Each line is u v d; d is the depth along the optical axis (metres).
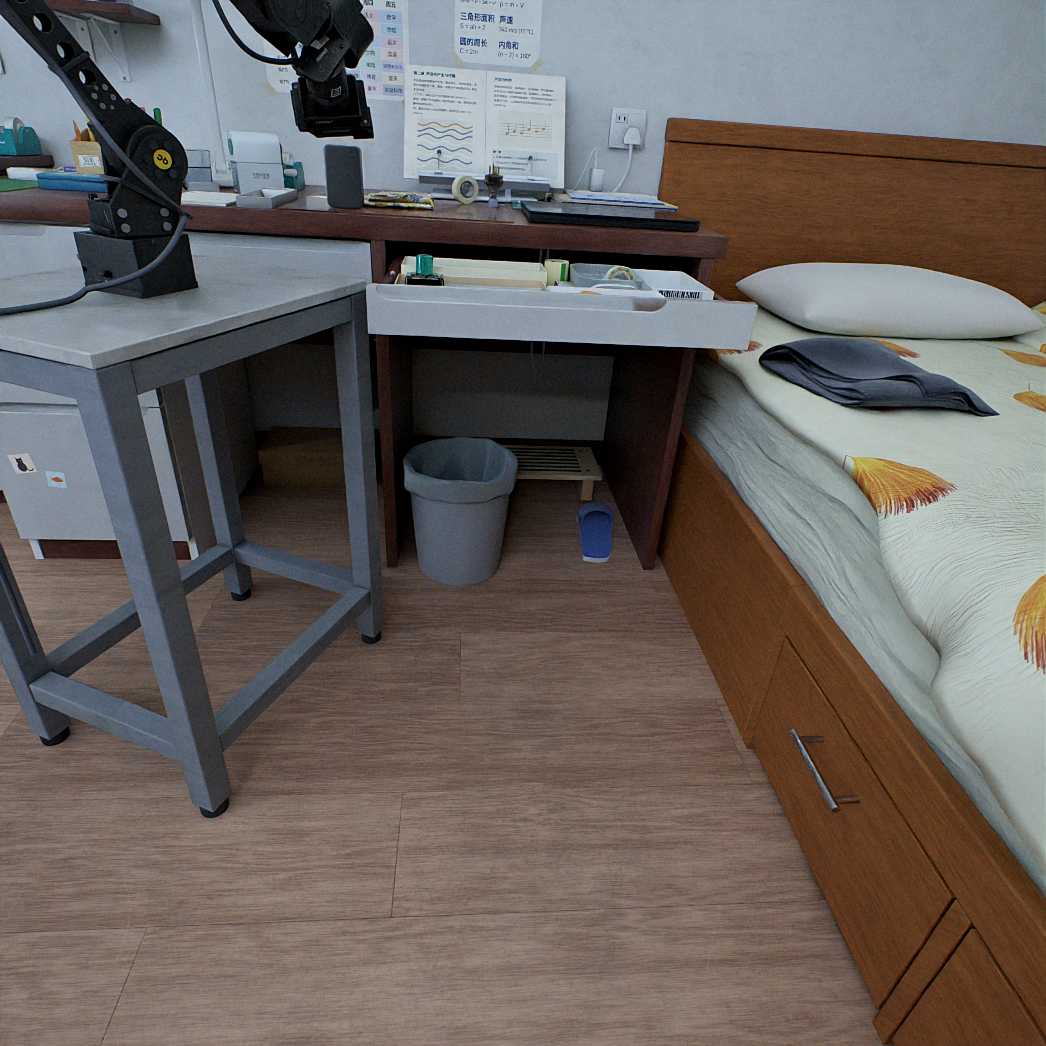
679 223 1.259
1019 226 1.801
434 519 1.418
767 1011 0.798
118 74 1.532
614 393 1.931
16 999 0.761
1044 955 0.565
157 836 0.943
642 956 0.844
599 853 0.962
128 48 1.510
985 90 1.679
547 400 2.011
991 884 0.621
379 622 1.310
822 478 0.980
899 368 1.165
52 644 1.264
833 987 0.826
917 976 0.718
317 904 0.875
